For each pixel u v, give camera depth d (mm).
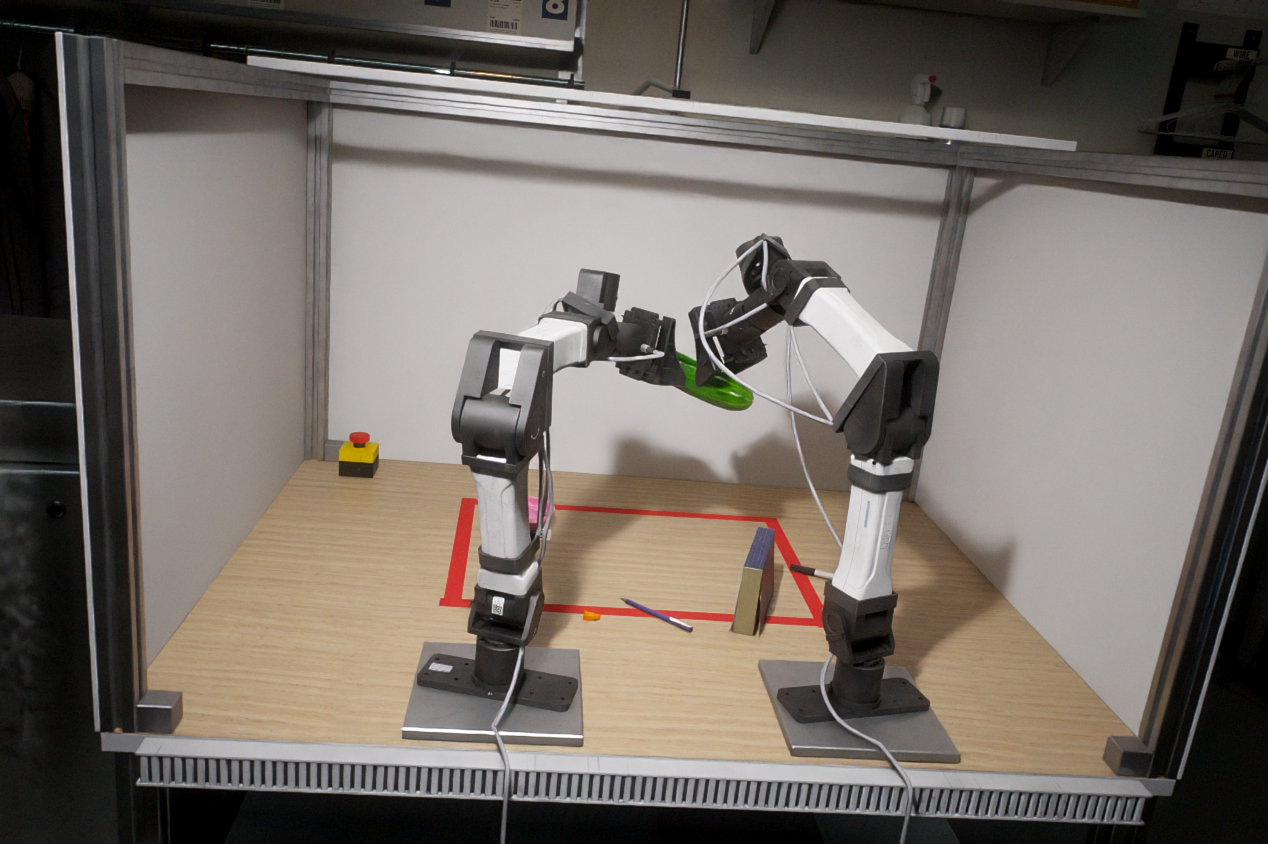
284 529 1770
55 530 1478
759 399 2193
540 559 1312
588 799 1209
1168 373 1372
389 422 2152
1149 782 1292
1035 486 1710
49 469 1461
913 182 2083
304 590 1558
